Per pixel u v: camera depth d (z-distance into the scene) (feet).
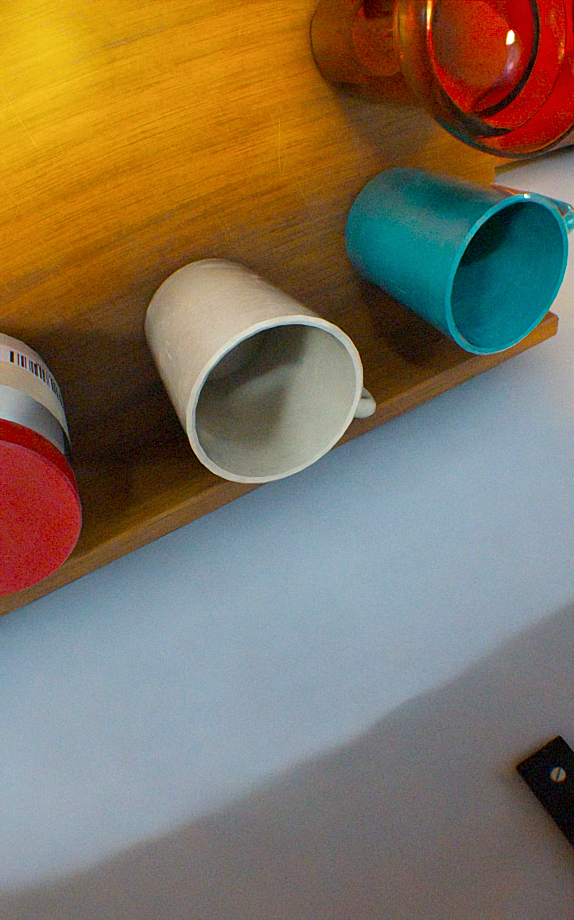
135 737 0.738
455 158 0.924
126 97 0.660
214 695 0.761
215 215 0.820
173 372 0.706
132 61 0.632
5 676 0.864
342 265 0.972
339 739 0.672
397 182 0.818
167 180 0.756
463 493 0.913
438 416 1.065
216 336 0.639
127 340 0.888
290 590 0.863
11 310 0.772
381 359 1.051
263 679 0.763
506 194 0.664
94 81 0.629
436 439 1.021
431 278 0.729
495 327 0.859
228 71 0.690
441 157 0.912
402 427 1.068
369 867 0.547
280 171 0.817
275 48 0.692
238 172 0.792
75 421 0.935
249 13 0.647
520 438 0.967
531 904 0.468
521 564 0.786
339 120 0.800
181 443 1.016
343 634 0.784
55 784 0.705
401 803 0.593
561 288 1.290
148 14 0.600
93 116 0.658
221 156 0.766
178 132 0.719
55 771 0.720
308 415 0.838
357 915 0.509
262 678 0.764
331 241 0.933
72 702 0.802
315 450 0.796
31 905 0.576
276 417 0.875
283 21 0.670
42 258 0.748
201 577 0.926
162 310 0.790
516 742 0.607
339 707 0.705
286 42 0.692
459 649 0.719
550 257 0.787
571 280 1.306
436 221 0.715
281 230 0.882
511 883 0.491
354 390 0.750
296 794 0.632
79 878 0.598
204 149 0.749
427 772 0.612
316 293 0.986
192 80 0.679
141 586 0.943
